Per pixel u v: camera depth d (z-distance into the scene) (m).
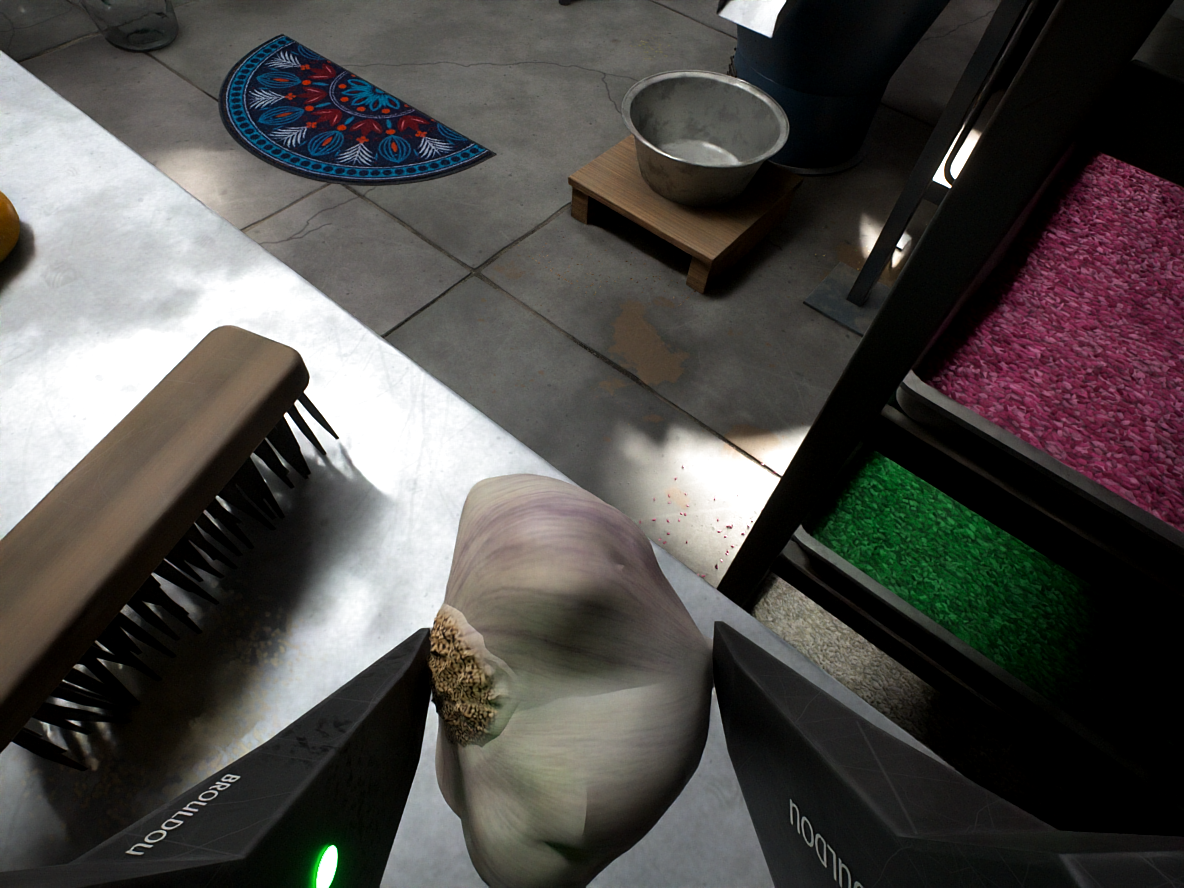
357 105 1.808
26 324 0.327
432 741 0.239
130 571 0.209
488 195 1.650
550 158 1.747
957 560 0.532
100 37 1.913
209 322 0.335
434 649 0.111
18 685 0.186
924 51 2.185
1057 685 0.483
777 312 1.498
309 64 1.897
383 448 0.302
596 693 0.103
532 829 0.099
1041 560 0.538
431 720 0.242
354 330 0.339
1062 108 0.204
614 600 0.103
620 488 1.227
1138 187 0.507
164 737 0.233
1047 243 0.471
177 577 0.236
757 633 0.268
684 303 1.494
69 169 0.390
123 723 0.235
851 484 0.560
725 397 1.358
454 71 1.940
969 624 0.502
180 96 1.787
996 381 0.392
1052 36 0.195
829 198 1.733
